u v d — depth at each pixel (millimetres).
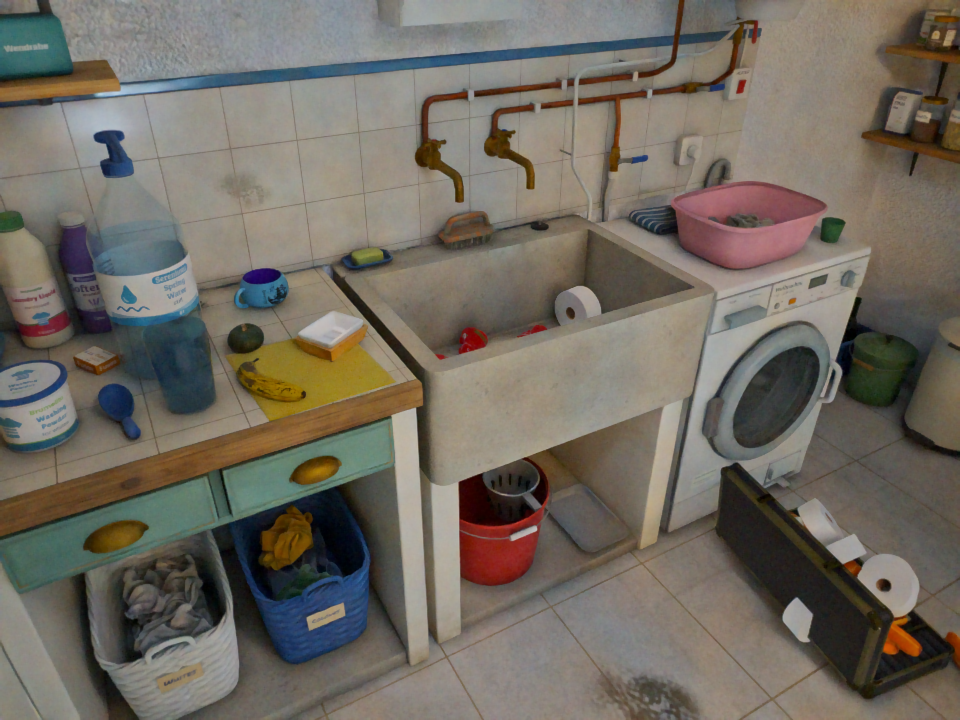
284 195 1707
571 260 2095
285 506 2031
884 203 2884
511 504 1989
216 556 1750
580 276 2142
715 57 2160
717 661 1871
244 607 1950
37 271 1410
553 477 2422
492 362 1470
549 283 2094
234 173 1627
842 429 2723
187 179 1583
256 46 1540
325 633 1776
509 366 1500
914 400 2662
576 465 2407
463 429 1522
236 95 1553
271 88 1581
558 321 2109
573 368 1602
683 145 2226
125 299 1291
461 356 1465
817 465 2543
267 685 1752
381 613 1935
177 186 1580
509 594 2003
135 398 1333
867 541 2234
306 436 1301
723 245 1863
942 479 2483
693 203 2053
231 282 1743
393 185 1835
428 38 1714
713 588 2075
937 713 1751
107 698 1722
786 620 1854
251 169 1641
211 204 1634
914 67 2649
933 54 2343
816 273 1958
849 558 1970
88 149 1463
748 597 2048
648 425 1991
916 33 2582
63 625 1484
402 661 1847
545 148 2011
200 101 1523
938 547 2214
